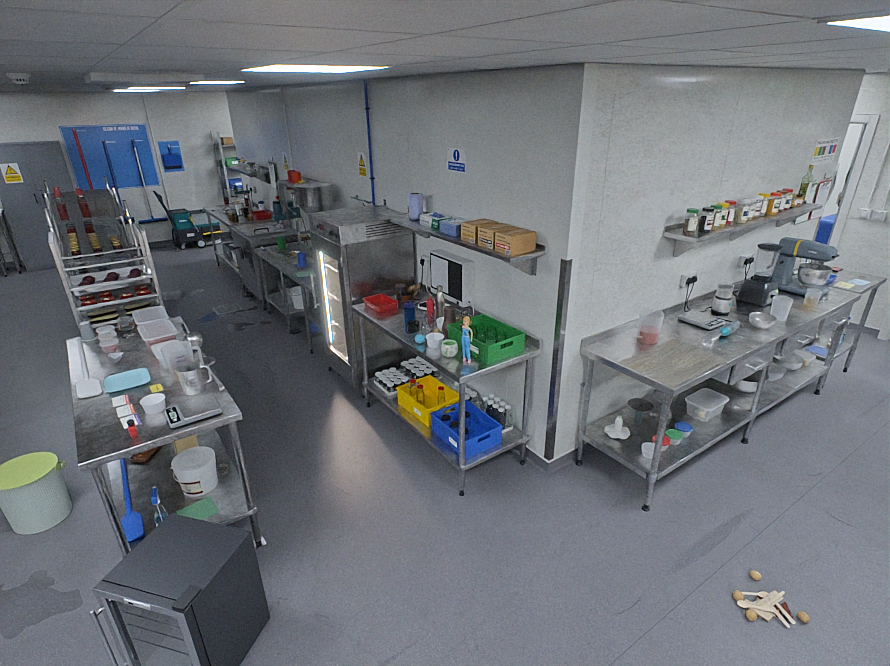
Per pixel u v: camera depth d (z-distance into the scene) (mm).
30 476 3022
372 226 3886
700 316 3584
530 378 3323
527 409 3416
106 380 2917
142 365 3108
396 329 3540
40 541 3052
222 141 8952
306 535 3059
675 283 3639
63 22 1019
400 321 3665
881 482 3413
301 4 848
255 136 6859
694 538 3001
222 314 6233
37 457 3184
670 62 2594
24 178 7491
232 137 9273
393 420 4135
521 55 1984
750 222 3531
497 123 3071
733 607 2598
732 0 882
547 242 2982
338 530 3090
